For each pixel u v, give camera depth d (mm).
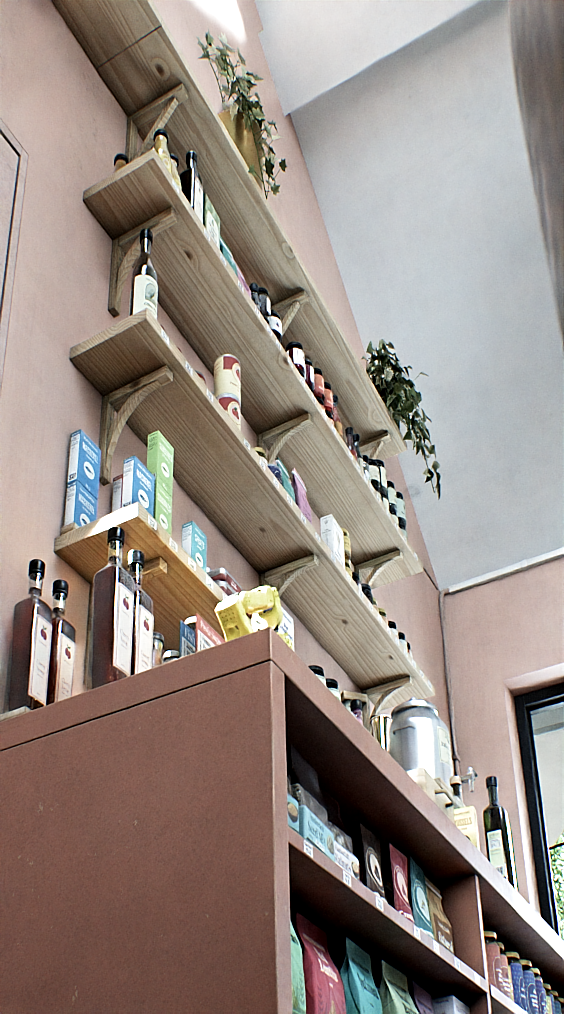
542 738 5547
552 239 452
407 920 1846
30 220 2293
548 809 6044
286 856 1447
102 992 1478
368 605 3151
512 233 4150
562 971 2965
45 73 2492
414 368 4458
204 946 1420
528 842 4253
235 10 3889
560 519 4500
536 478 4468
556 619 4440
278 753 1494
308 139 4256
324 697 1695
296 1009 1498
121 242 2592
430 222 4229
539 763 5727
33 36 2478
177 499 2641
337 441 3228
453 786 2541
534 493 4493
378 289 4385
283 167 3418
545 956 2838
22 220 2264
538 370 4307
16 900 1623
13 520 2010
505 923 2594
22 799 1696
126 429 2481
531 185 4068
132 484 2075
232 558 2859
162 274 2702
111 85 2771
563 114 386
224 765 1513
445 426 4506
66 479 2205
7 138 2282
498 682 4471
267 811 1447
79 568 2151
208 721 1558
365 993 1764
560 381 4296
